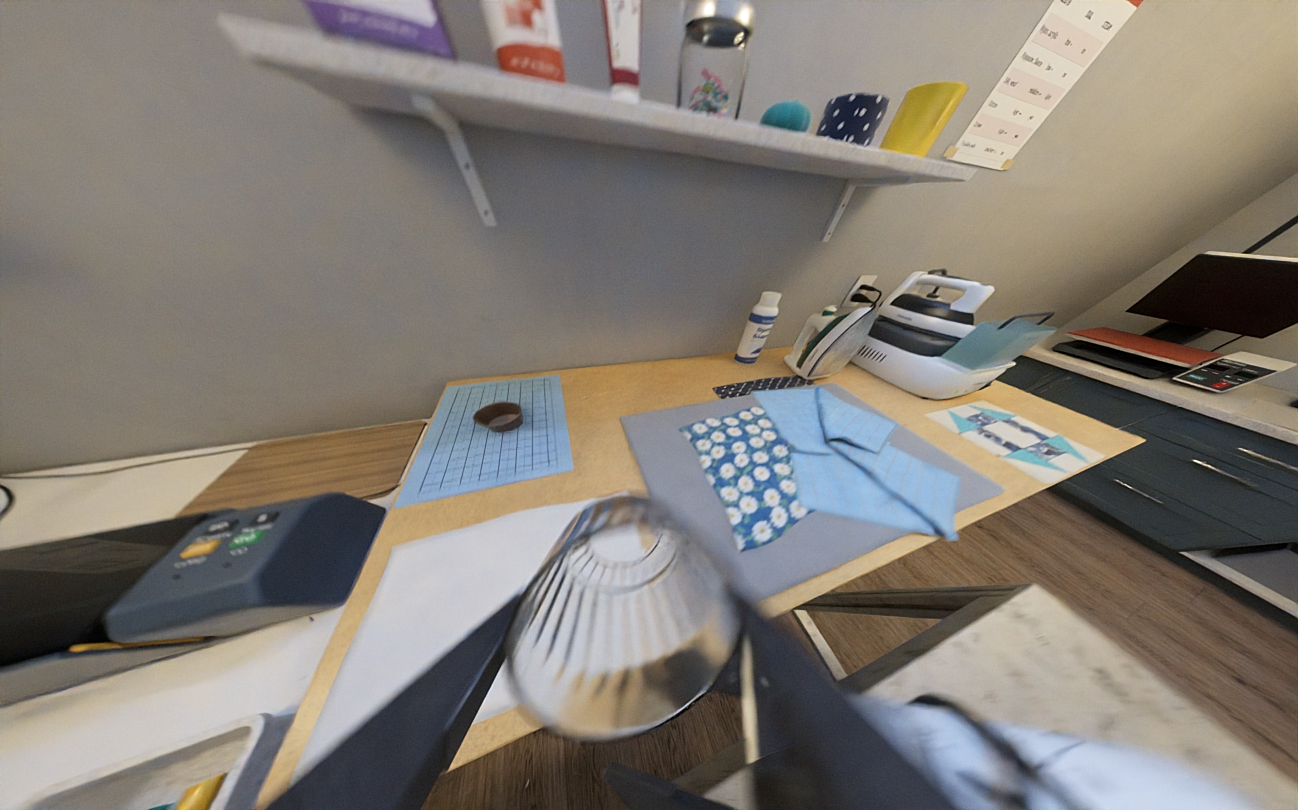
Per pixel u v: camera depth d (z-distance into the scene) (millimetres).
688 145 359
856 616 941
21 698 290
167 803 246
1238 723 790
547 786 630
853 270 733
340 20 217
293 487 502
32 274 327
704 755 681
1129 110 603
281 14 253
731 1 262
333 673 239
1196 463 1038
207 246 352
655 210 475
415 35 231
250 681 310
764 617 90
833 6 352
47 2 222
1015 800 91
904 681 257
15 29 226
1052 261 1003
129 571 285
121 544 305
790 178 501
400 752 51
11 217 293
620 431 517
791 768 100
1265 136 810
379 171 346
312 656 329
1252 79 636
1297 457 887
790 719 62
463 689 64
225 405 516
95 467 512
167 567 287
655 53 338
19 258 316
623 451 476
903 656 288
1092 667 275
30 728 275
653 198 460
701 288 632
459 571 309
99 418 469
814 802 53
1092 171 712
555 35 259
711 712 740
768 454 479
